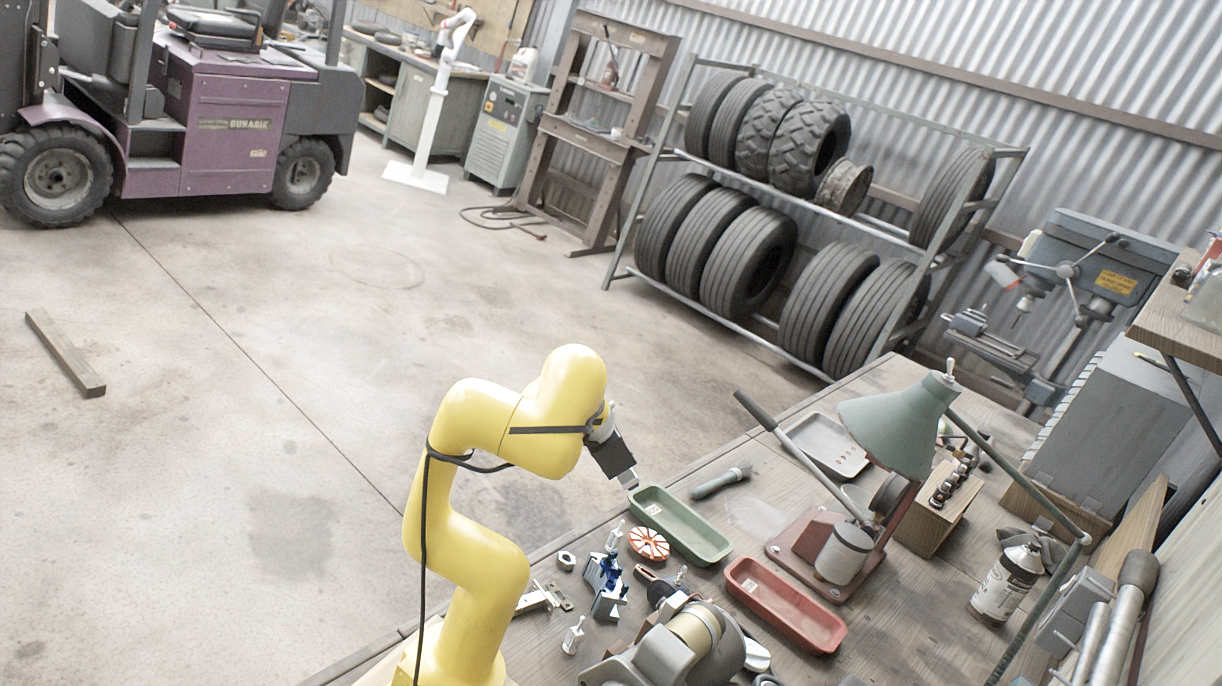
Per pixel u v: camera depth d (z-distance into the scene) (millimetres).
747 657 1259
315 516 2633
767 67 5273
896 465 1050
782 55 5195
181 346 3372
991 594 1511
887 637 1422
